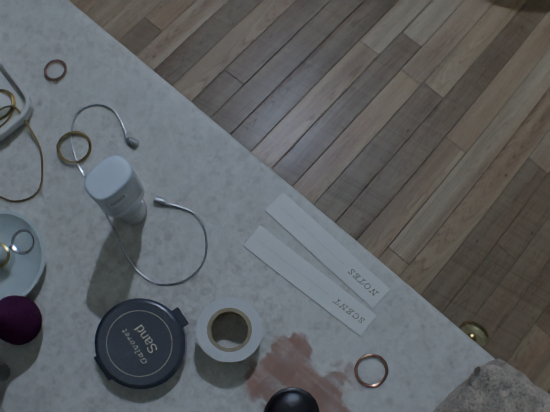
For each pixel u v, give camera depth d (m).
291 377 0.488
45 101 0.541
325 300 0.504
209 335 0.470
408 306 0.505
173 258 0.510
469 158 1.337
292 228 0.518
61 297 0.499
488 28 1.420
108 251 0.510
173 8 1.408
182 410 0.480
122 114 0.540
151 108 0.542
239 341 0.495
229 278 0.507
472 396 0.435
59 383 0.482
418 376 0.491
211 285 0.505
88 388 0.482
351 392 0.487
